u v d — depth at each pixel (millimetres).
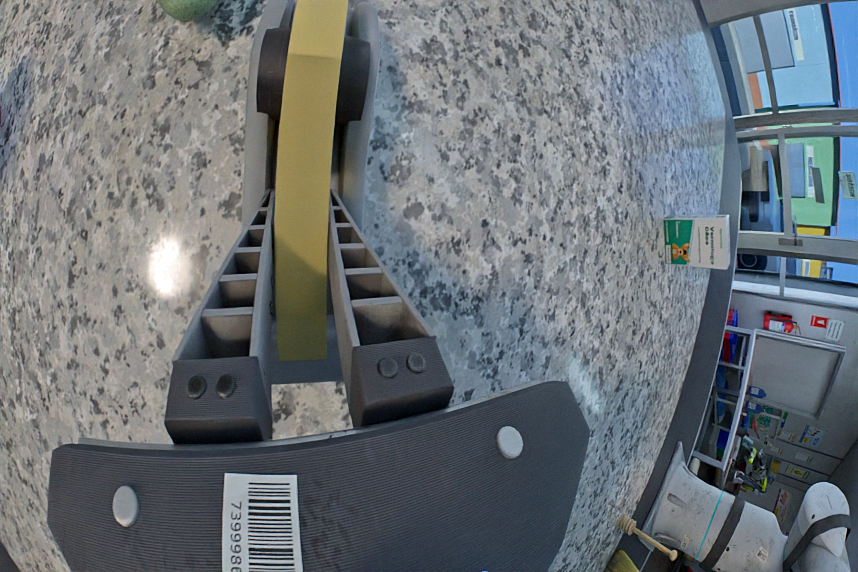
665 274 346
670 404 400
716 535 308
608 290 276
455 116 189
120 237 102
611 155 270
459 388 203
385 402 59
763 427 2363
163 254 117
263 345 65
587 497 295
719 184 516
